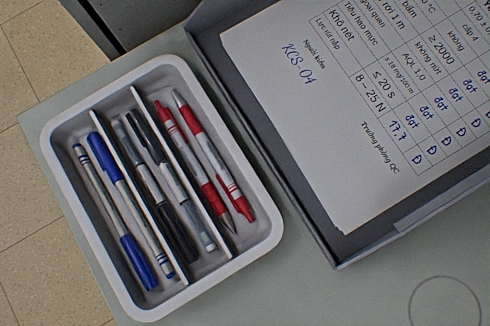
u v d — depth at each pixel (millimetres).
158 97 443
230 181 413
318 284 403
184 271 399
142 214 418
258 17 451
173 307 381
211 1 416
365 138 420
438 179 410
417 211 346
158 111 431
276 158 424
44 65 1344
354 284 401
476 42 430
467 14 436
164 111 430
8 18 1383
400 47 434
